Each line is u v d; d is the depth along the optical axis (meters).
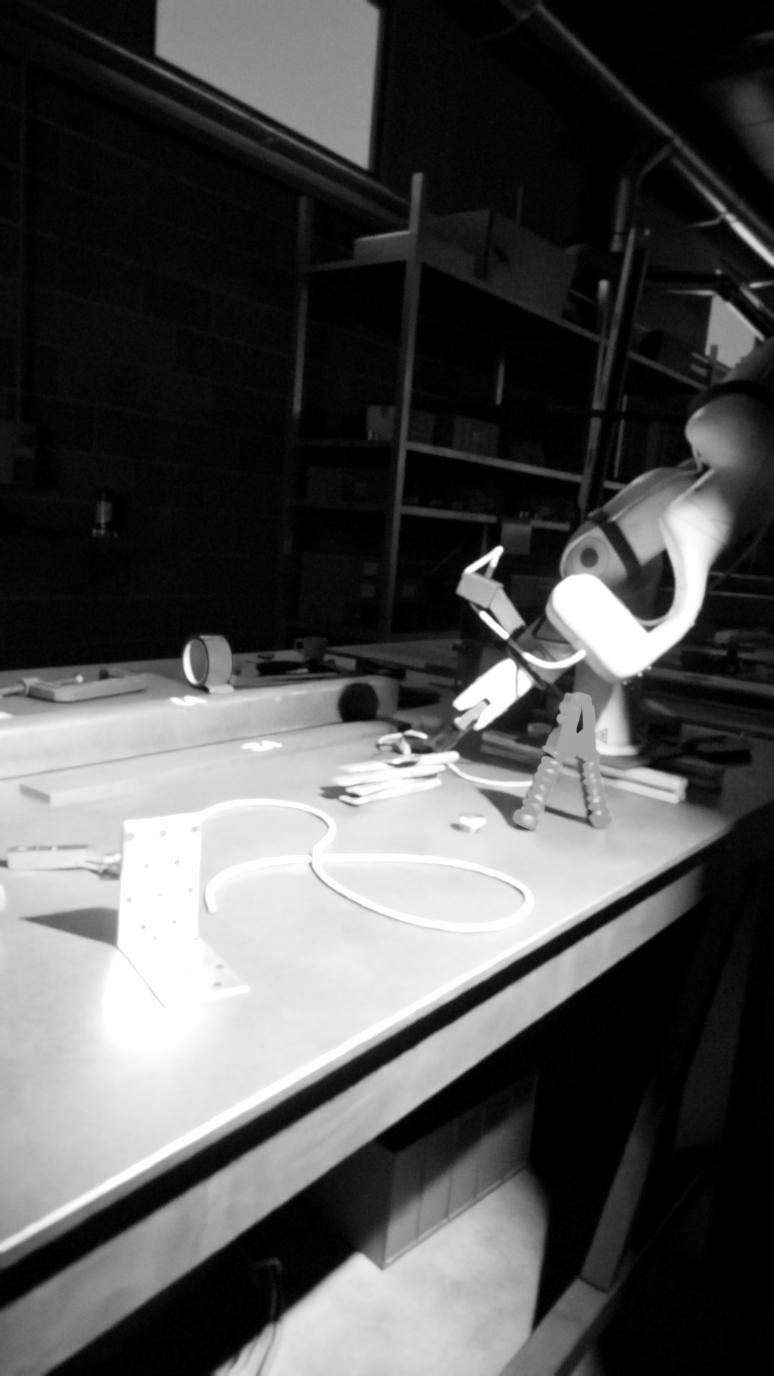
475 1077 1.901
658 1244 1.423
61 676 1.762
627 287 2.533
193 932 0.732
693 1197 1.537
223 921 0.763
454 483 5.466
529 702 1.760
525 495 5.935
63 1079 0.537
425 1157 1.576
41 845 0.896
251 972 0.681
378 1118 0.714
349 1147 0.690
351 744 1.410
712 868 1.267
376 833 1.012
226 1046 0.584
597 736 1.329
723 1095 1.565
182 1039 0.588
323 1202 1.650
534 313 4.818
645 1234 1.402
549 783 1.057
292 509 4.610
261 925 0.761
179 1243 0.563
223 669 1.724
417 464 5.342
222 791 1.118
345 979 0.682
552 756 1.056
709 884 1.268
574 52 5.574
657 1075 1.393
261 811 1.055
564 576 1.279
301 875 0.875
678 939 2.769
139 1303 0.545
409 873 0.902
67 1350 0.508
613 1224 1.318
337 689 1.532
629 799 1.231
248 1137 0.597
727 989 1.546
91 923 0.739
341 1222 1.620
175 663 2.017
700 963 1.449
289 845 0.952
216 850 0.921
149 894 0.706
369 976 0.690
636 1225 1.337
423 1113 1.978
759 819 1.408
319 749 1.363
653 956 2.632
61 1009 0.611
